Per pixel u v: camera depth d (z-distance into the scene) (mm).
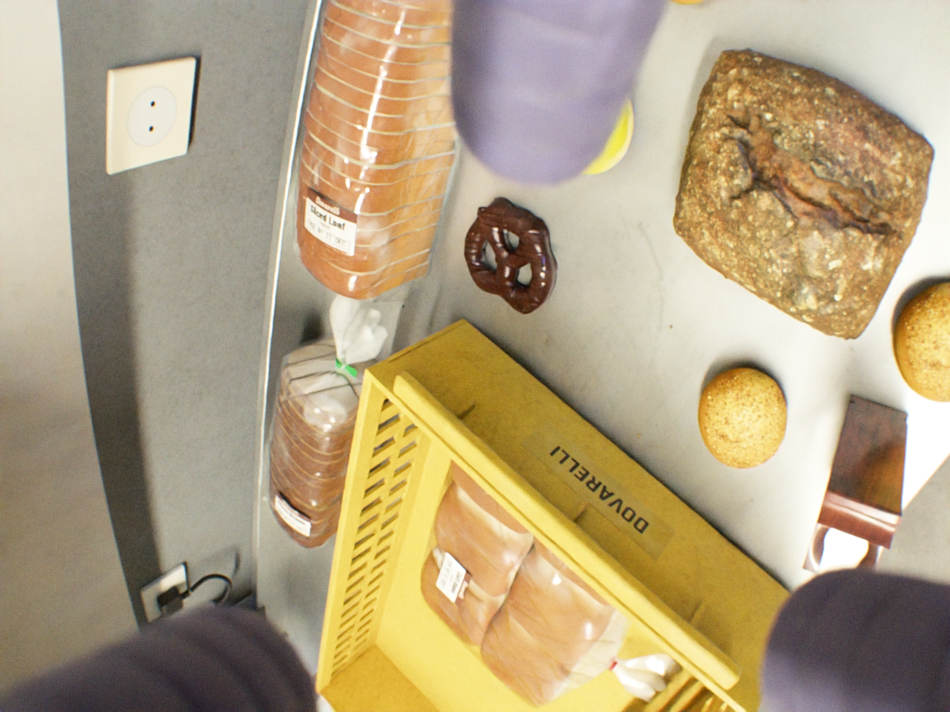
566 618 554
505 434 517
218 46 488
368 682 887
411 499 741
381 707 862
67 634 697
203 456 773
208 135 535
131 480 678
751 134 335
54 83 383
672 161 448
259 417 811
